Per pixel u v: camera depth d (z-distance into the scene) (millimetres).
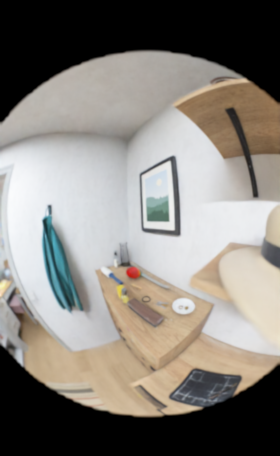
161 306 418
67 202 622
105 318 857
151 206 645
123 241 940
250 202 242
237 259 154
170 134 436
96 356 586
